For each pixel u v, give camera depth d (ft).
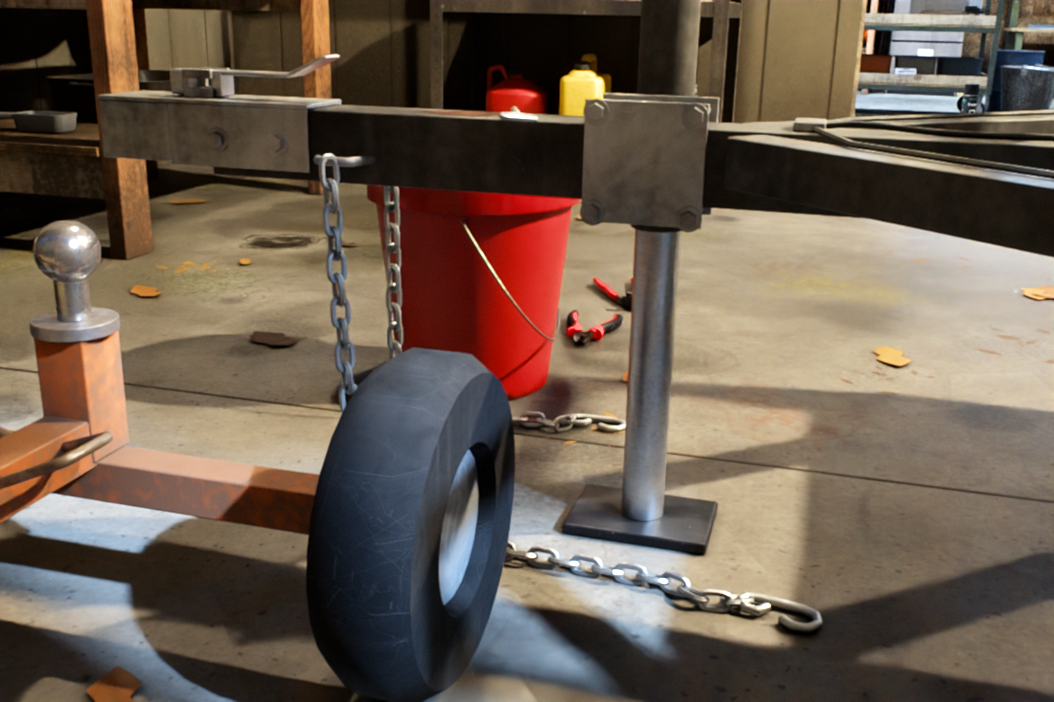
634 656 2.765
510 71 10.586
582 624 2.904
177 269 6.697
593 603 3.009
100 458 2.720
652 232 3.142
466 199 4.117
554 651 2.779
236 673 2.659
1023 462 4.037
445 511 2.476
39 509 3.495
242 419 4.292
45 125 7.312
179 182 9.971
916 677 2.702
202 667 2.680
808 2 10.333
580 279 6.661
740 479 3.835
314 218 8.404
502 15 11.185
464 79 11.492
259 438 4.107
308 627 2.863
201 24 11.478
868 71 18.699
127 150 3.257
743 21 10.545
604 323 5.502
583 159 2.869
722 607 2.979
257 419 4.295
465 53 11.408
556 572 3.171
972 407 4.598
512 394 4.542
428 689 2.377
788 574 3.188
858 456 4.059
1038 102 17.621
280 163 3.127
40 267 2.584
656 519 3.431
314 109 3.082
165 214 8.436
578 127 2.866
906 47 23.452
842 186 2.386
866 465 3.979
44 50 9.263
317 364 4.972
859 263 7.264
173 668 2.673
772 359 5.187
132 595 2.999
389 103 11.803
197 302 5.965
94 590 3.020
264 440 4.089
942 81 17.813
